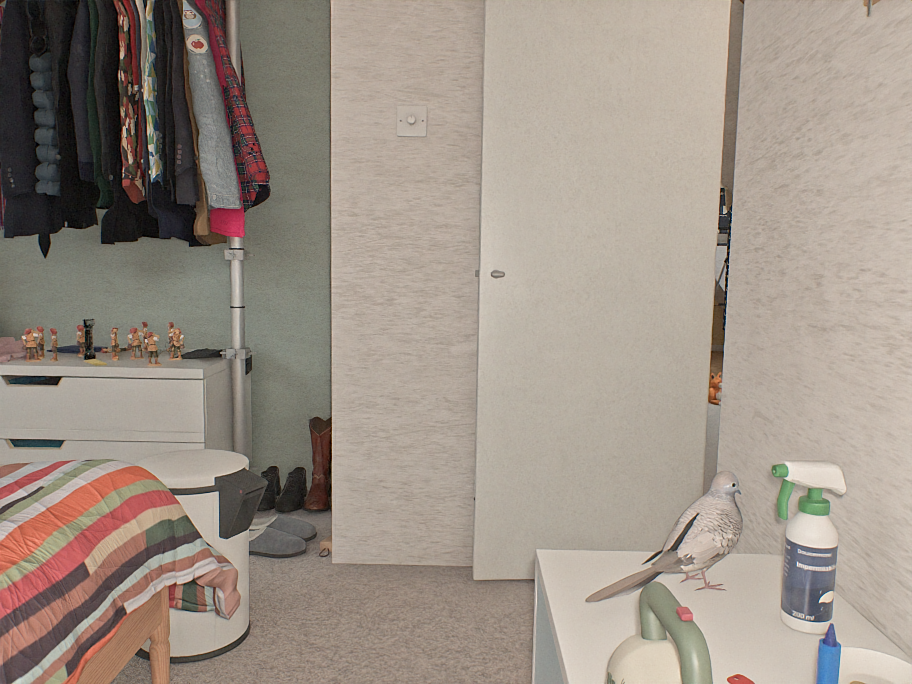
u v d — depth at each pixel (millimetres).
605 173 1932
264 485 1634
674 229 1963
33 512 1068
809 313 1051
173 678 1550
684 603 917
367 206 2040
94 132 2219
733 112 4671
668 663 600
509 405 1984
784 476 834
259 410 2825
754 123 1266
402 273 2059
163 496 1302
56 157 2204
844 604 921
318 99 2690
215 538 1610
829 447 987
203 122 2225
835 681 632
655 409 2016
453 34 1984
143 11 2198
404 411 2104
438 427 2108
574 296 1963
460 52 1989
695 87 1924
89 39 2206
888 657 754
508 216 1926
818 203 1030
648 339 1992
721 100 1933
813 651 806
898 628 824
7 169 2274
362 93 2006
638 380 2003
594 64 1898
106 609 1060
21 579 921
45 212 2349
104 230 2283
